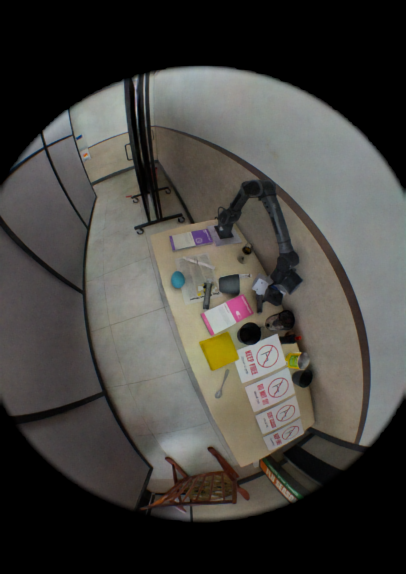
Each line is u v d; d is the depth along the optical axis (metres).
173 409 1.058
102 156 1.674
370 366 0.188
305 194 0.319
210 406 0.498
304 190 0.313
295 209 0.393
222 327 0.602
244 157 0.466
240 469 0.739
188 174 1.200
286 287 0.497
